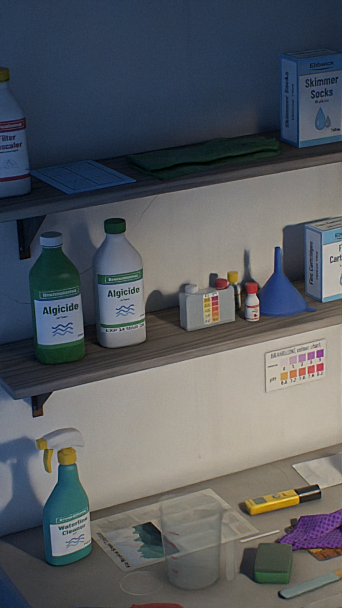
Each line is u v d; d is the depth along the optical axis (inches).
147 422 113.22
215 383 115.06
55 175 99.88
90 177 99.00
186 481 116.78
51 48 99.75
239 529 109.51
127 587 102.43
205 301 105.61
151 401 112.77
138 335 103.39
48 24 99.10
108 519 111.83
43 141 101.66
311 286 111.07
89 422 110.75
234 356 115.09
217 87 106.72
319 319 106.99
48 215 103.64
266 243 113.10
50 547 105.08
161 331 106.03
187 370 113.42
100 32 101.05
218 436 116.85
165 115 105.46
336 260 109.68
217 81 106.56
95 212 105.31
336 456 119.65
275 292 108.26
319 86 103.68
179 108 105.81
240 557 105.68
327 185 114.04
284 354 117.12
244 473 118.24
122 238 101.31
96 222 105.61
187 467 116.39
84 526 105.68
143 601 100.61
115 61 102.28
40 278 98.46
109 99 102.99
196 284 111.29
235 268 112.49
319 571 103.38
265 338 105.12
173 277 110.14
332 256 109.35
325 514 107.65
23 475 109.51
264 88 108.60
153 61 103.65
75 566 105.45
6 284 103.83
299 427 120.43
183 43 104.30
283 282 108.51
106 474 112.98
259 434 118.72
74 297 99.57
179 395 113.82
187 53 104.70
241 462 118.77
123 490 114.20
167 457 115.17
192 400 114.55
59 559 105.30
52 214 103.76
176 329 106.28
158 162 99.95
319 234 108.53
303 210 113.73
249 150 102.41
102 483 113.07
